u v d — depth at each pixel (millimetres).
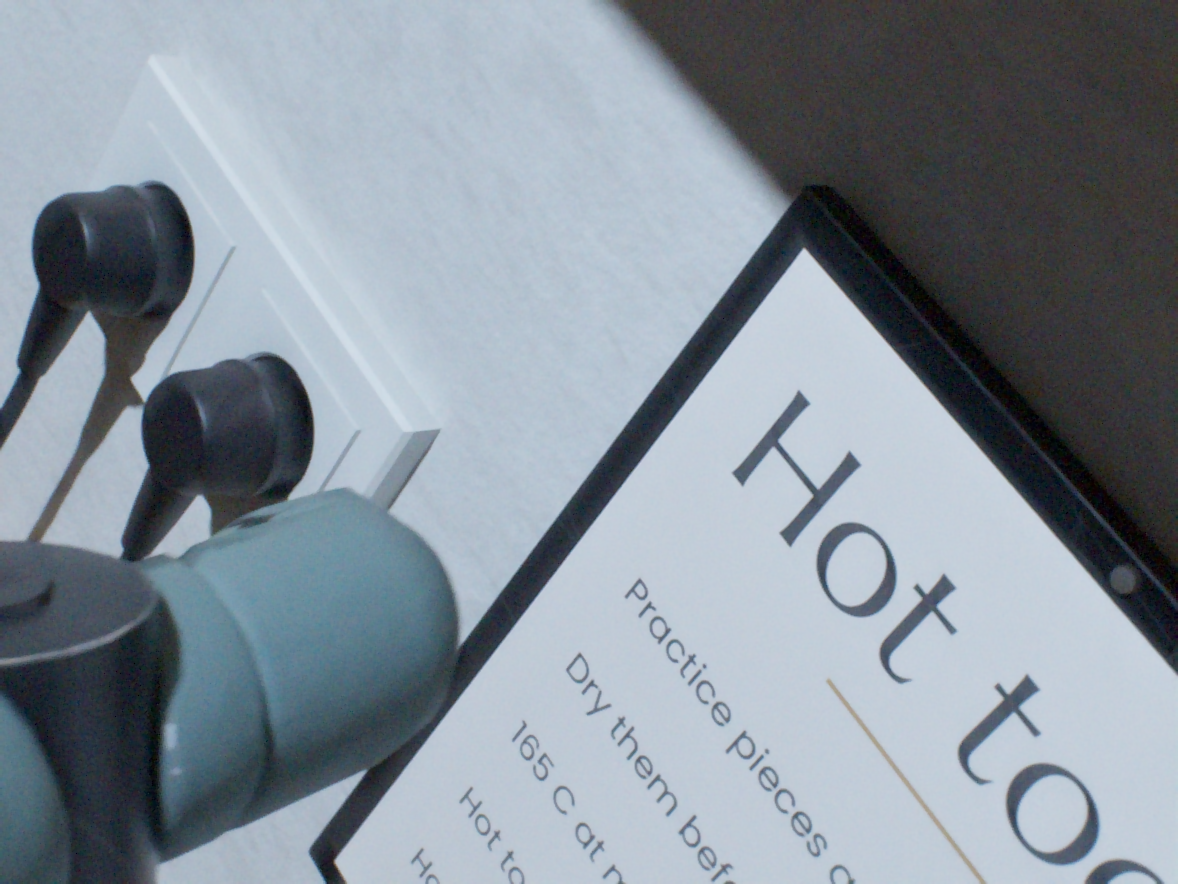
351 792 501
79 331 595
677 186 423
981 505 361
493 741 460
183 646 87
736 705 407
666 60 422
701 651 412
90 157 583
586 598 435
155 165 539
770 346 393
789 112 400
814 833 395
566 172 446
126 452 583
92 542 600
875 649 380
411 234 485
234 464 486
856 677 384
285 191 519
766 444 395
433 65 474
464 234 471
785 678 397
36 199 607
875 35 384
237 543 94
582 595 436
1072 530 348
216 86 537
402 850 487
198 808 87
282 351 505
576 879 444
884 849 383
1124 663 343
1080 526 347
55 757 79
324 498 102
